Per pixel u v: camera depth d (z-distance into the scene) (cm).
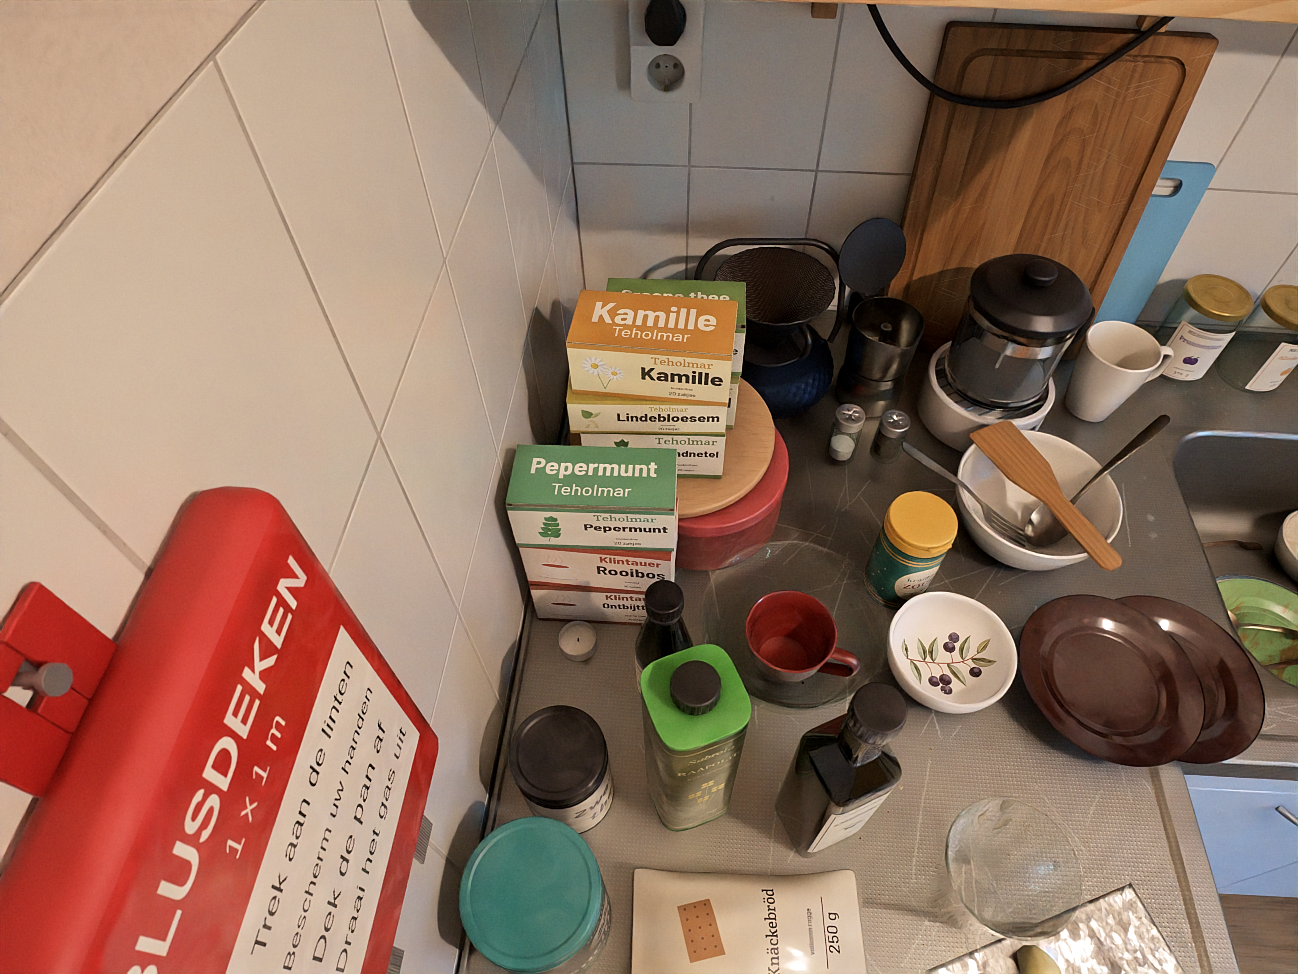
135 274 23.3
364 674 33.5
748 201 96.0
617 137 90.6
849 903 62.9
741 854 68.2
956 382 90.0
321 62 33.5
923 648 78.4
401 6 41.5
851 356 92.5
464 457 57.9
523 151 70.0
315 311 34.5
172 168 24.6
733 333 66.5
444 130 49.4
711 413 71.5
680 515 77.9
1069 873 66.7
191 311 26.1
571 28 81.2
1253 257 95.9
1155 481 91.2
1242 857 110.9
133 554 24.1
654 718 52.6
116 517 23.2
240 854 24.5
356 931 34.0
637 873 64.7
